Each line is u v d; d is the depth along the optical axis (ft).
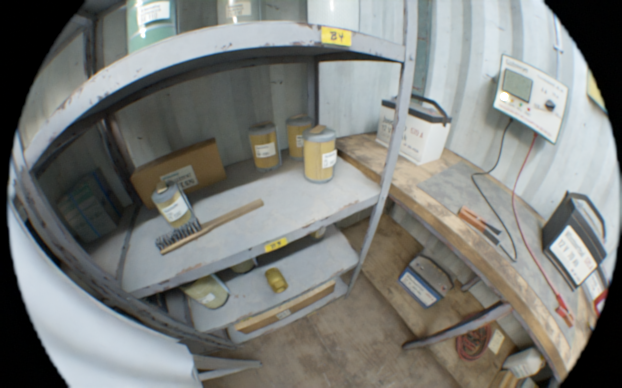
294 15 1.339
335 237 2.698
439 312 2.468
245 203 1.476
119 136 1.070
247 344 2.653
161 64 0.353
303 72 1.887
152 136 1.416
